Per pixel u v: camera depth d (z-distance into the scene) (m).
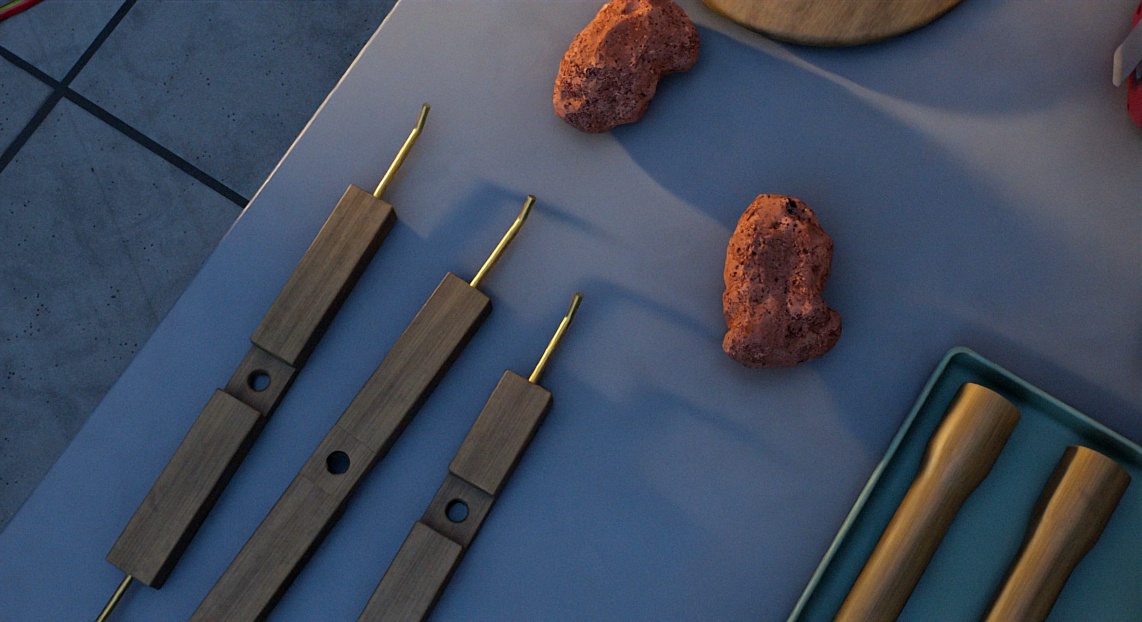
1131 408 0.680
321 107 0.746
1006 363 0.689
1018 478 0.670
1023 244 0.706
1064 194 0.712
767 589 0.663
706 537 0.671
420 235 0.722
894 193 0.716
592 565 0.670
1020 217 0.710
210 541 0.682
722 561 0.668
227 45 1.614
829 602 0.657
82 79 1.610
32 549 0.685
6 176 1.580
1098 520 0.638
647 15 0.712
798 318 0.665
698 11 0.751
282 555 0.662
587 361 0.699
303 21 1.618
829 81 0.736
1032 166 0.717
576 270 0.713
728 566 0.667
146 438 0.698
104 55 1.617
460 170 0.731
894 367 0.691
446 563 0.658
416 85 0.746
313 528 0.665
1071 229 0.707
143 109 1.595
